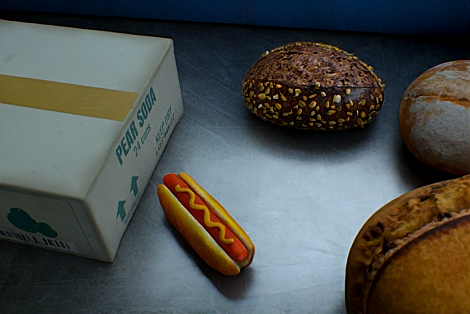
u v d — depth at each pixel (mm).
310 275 591
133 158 623
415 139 647
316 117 697
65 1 943
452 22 830
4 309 586
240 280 592
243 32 904
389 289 441
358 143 719
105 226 580
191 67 849
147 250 626
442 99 636
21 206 563
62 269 615
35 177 541
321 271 594
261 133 742
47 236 601
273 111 710
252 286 587
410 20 841
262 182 684
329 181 678
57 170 545
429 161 645
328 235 625
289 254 611
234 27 915
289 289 582
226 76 829
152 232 642
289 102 697
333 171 689
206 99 796
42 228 589
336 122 700
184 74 838
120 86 628
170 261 614
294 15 875
